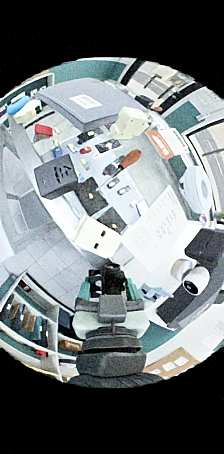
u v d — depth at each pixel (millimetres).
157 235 255
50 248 1041
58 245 1066
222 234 207
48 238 1026
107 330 68
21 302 557
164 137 232
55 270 1074
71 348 474
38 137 146
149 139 225
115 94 144
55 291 1087
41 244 1006
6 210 167
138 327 76
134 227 233
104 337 59
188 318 205
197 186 216
